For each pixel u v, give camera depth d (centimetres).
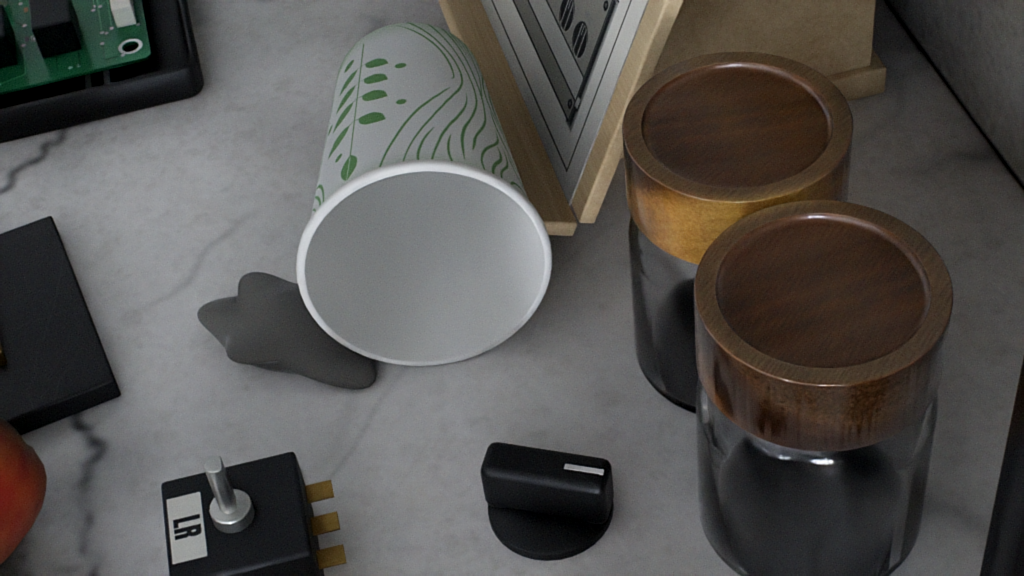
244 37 66.4
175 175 60.8
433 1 66.8
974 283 53.3
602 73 53.3
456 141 50.0
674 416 50.6
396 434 51.2
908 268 41.4
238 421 52.2
